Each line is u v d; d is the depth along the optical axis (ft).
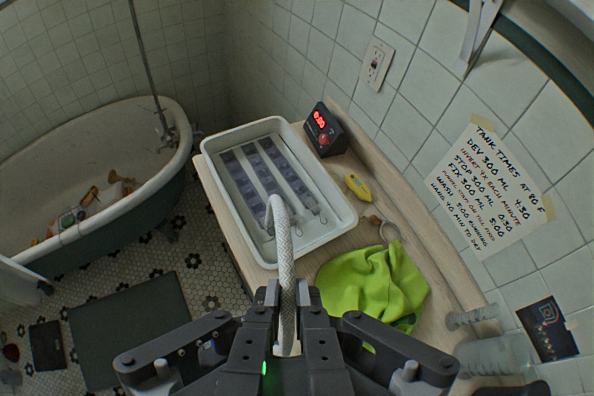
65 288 3.850
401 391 0.223
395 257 1.623
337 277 1.588
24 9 1.687
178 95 4.645
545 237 0.871
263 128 2.089
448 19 0.945
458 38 0.958
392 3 1.190
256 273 1.599
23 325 3.241
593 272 0.588
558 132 0.672
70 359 3.189
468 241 1.412
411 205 1.761
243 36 3.323
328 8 1.684
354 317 0.348
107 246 3.395
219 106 5.422
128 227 3.348
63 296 3.765
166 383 0.241
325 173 1.817
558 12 0.420
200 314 4.012
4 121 2.669
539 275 0.933
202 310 4.050
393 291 1.412
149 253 4.454
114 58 3.302
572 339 0.682
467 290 1.452
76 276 4.012
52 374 2.932
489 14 0.721
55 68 2.750
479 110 1.048
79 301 3.782
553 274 0.840
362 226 1.821
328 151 2.027
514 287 1.116
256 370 0.230
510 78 0.806
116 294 3.937
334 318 0.381
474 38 0.817
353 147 2.146
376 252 1.669
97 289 3.963
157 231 4.689
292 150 2.057
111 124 3.921
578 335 0.648
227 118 5.840
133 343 3.574
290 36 2.331
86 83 3.327
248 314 0.372
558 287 0.809
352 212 1.677
